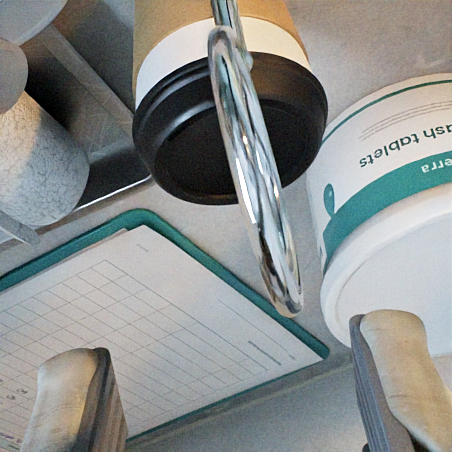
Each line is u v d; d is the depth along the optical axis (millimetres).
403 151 439
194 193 339
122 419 189
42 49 413
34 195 418
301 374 698
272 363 666
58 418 166
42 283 551
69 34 414
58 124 426
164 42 323
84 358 180
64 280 552
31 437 164
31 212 425
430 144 436
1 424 684
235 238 551
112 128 458
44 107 441
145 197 510
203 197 340
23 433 700
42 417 168
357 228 440
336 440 675
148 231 524
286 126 320
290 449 689
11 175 405
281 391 711
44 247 532
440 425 151
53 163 415
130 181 463
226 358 653
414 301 468
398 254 433
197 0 326
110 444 176
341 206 453
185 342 629
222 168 332
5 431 694
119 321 597
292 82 311
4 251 530
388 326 175
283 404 709
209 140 318
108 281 559
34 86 429
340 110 477
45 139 410
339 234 450
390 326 175
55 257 536
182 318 605
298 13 423
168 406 698
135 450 754
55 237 526
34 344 604
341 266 437
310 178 493
